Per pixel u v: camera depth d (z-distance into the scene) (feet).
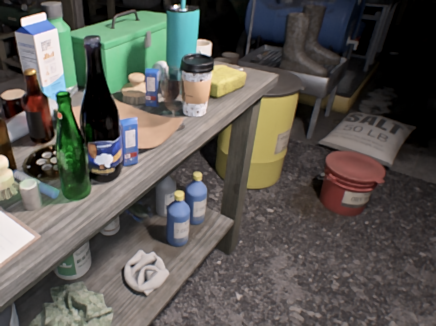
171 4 15.947
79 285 4.010
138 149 2.741
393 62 11.472
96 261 4.317
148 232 4.680
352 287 4.640
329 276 4.797
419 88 9.709
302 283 4.725
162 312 4.466
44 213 2.172
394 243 5.223
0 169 2.207
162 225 4.777
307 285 4.696
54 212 2.175
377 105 8.973
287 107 5.581
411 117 8.366
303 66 7.261
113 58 3.518
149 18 4.133
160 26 3.919
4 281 1.762
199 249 4.401
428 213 5.706
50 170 2.531
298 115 8.714
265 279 4.804
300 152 7.347
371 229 5.474
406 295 4.508
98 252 4.435
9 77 11.946
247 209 5.978
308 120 8.481
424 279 4.691
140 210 4.900
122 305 3.800
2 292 1.744
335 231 5.473
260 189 6.404
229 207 4.766
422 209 5.788
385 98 9.287
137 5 17.702
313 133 7.964
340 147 7.202
